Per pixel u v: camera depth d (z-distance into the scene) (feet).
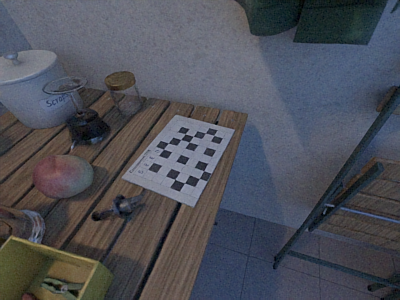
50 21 1.656
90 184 1.142
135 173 1.216
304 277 2.796
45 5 1.556
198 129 1.448
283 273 2.838
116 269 0.895
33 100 1.364
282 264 2.913
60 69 1.449
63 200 1.135
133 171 1.227
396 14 0.990
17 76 1.250
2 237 0.828
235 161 2.355
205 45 1.412
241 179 2.614
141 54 1.631
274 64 1.365
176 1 1.253
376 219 1.791
